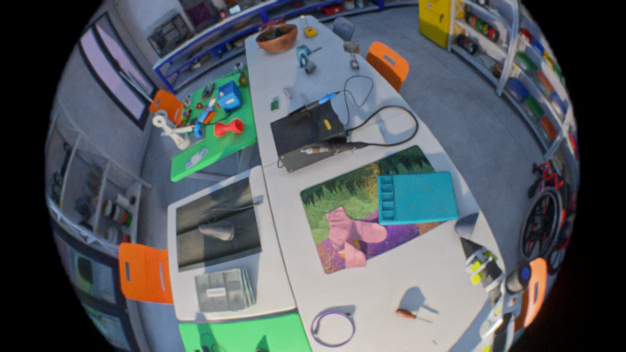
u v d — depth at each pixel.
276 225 0.773
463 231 0.539
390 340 0.471
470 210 0.606
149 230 1.883
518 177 1.194
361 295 0.579
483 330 0.212
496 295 0.250
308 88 1.129
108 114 1.912
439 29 2.043
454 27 1.889
